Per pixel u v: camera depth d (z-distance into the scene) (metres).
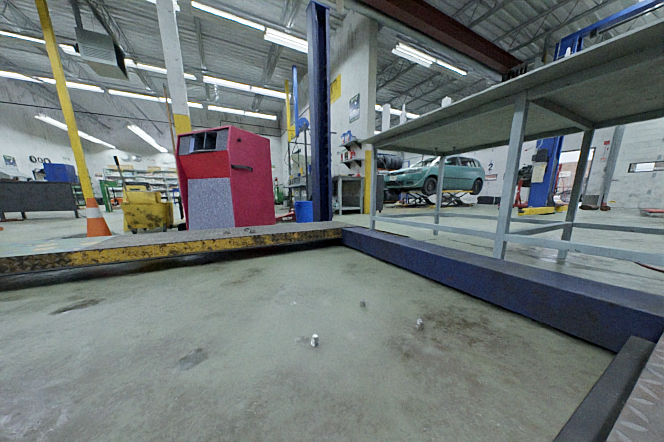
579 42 3.988
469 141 1.631
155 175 11.420
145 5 4.300
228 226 1.826
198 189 1.932
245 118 9.365
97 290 0.954
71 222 3.491
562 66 0.680
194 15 3.737
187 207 2.000
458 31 4.340
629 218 3.633
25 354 0.569
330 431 0.379
